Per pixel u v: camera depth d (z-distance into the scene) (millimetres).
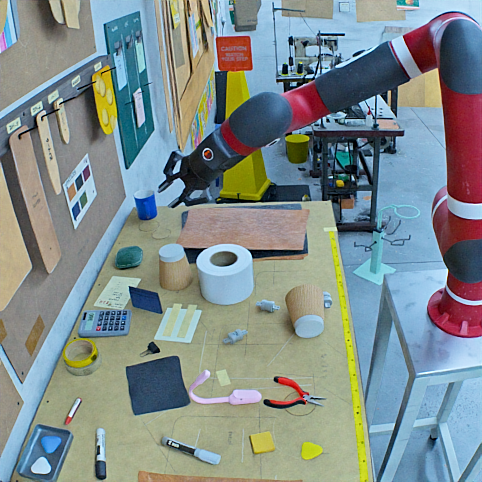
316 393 1040
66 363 1129
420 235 3150
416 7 5086
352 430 937
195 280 1447
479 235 777
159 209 1855
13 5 861
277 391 1056
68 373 1130
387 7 5151
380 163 4207
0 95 935
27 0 1002
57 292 1233
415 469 1657
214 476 865
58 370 1139
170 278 1392
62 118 1151
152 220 1784
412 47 811
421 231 3192
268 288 1390
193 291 1402
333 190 3107
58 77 1242
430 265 2848
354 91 900
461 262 828
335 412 986
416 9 5123
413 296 1244
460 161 732
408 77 857
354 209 3518
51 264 1102
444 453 1584
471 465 1301
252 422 983
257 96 868
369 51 872
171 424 988
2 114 961
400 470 1667
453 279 1087
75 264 1364
